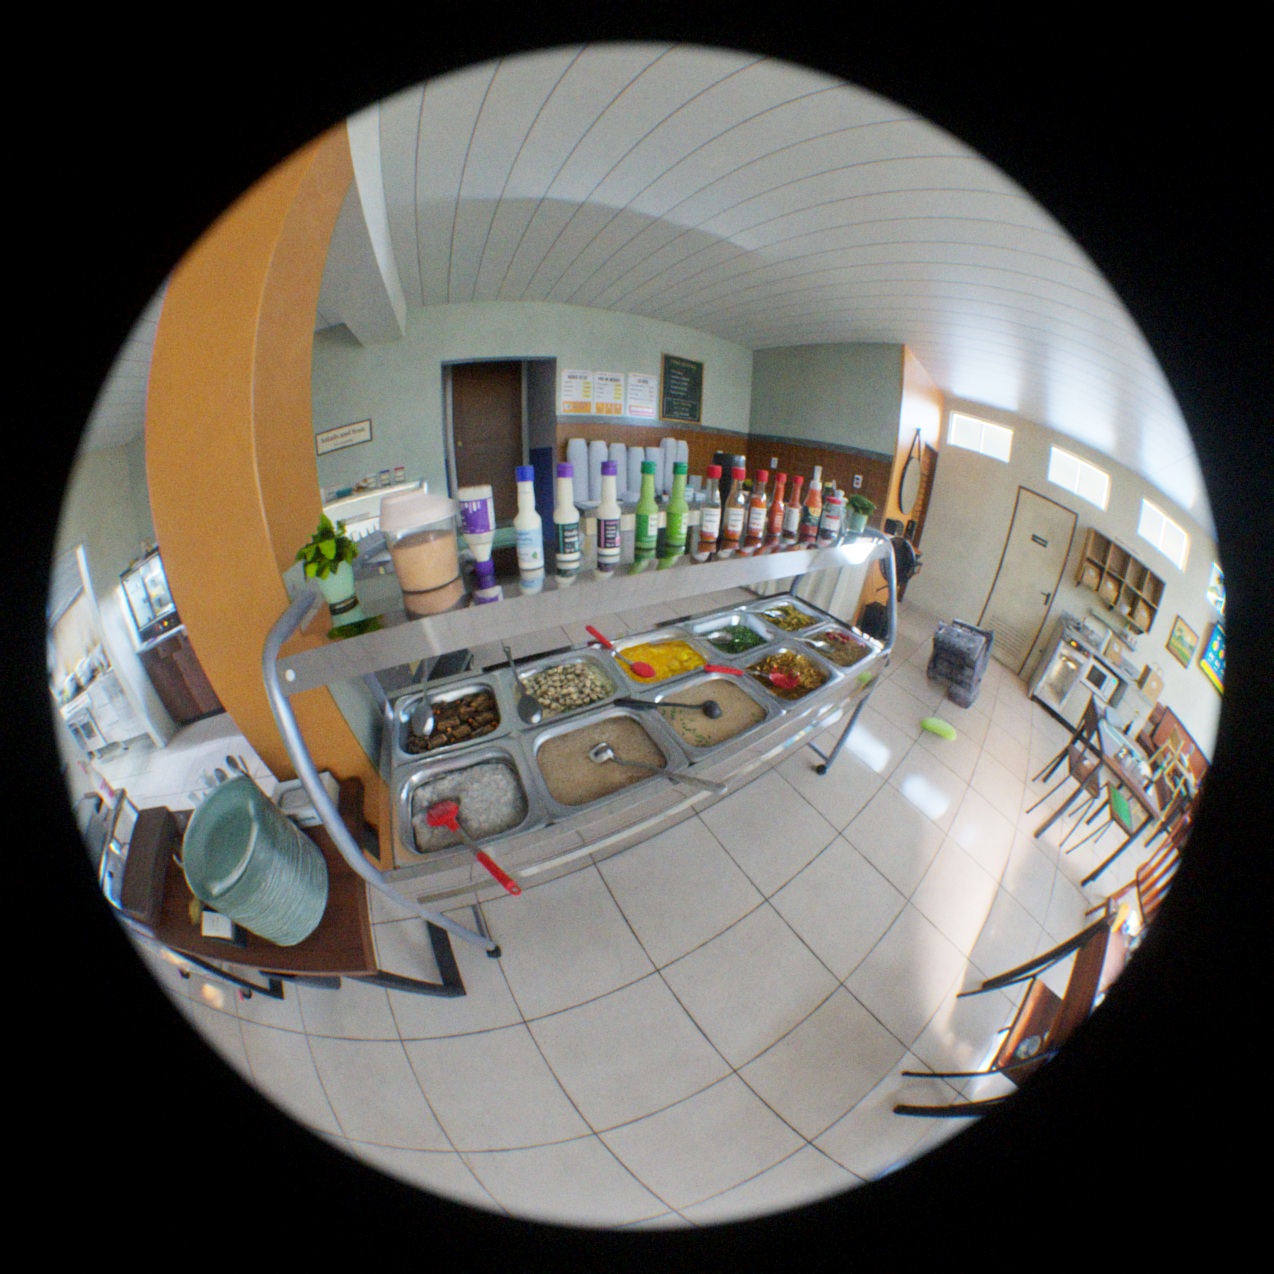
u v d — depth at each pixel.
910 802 1.326
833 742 1.768
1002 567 2.288
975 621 2.751
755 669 1.062
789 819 1.363
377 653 0.385
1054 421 0.978
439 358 1.795
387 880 0.404
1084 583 1.207
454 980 0.659
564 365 2.316
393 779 0.600
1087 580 1.174
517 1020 0.595
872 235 0.527
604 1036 0.582
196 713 1.142
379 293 0.813
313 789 0.332
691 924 0.975
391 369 1.637
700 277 1.480
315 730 0.558
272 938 0.188
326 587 0.398
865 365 1.983
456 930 0.607
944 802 1.266
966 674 1.783
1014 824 0.956
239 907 0.149
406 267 0.874
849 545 0.889
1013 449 1.709
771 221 0.709
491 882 0.531
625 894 1.088
